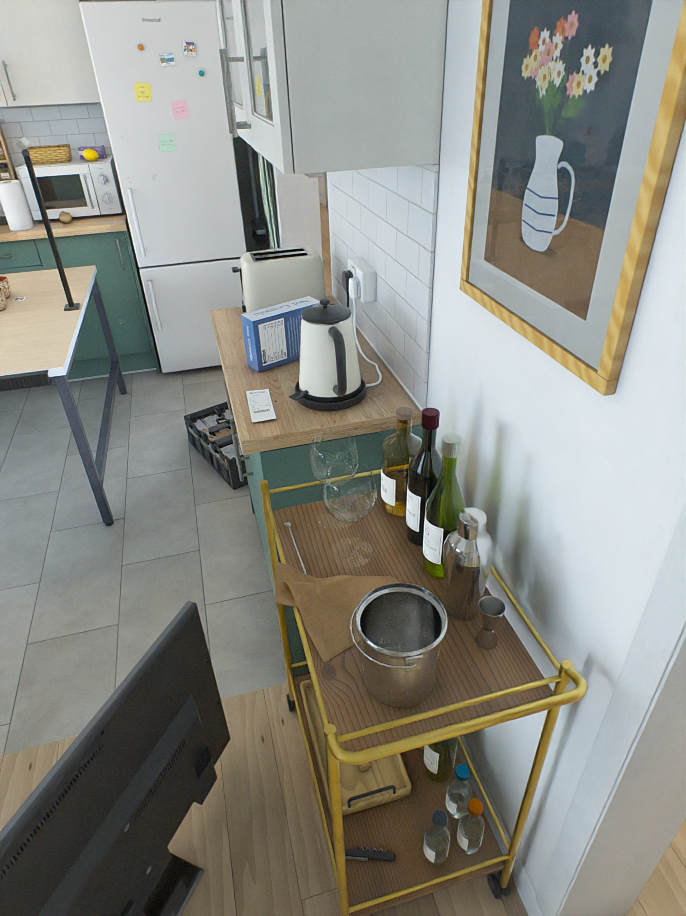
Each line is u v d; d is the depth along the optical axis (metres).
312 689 1.652
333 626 1.037
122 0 2.793
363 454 1.458
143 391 3.523
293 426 1.389
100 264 3.287
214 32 2.783
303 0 0.937
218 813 1.547
